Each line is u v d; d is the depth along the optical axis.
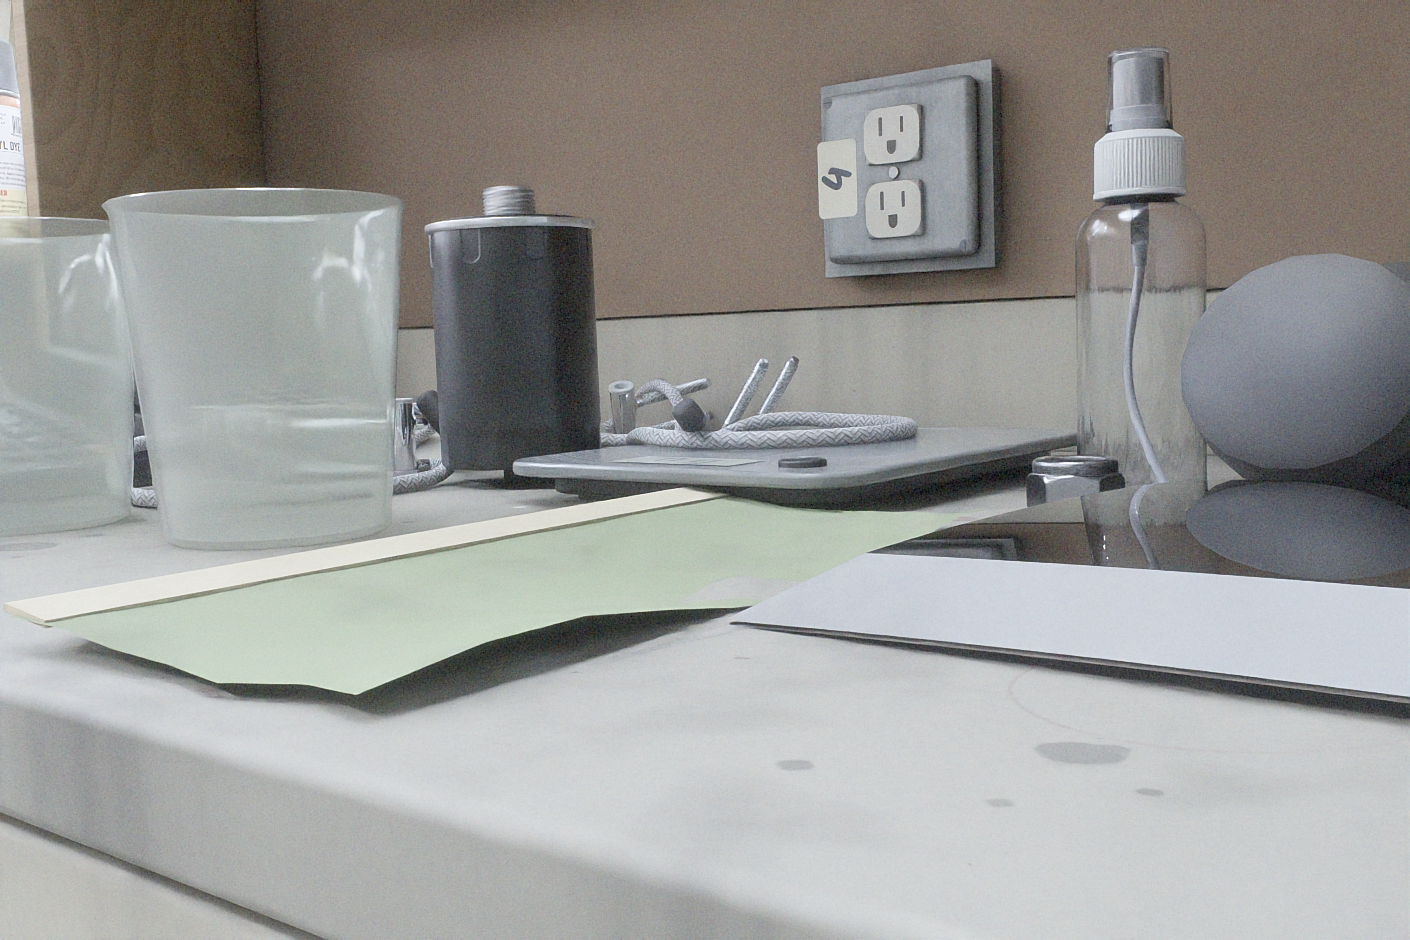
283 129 1.130
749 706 0.256
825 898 0.169
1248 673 0.246
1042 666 0.278
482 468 0.646
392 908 0.217
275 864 0.236
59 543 0.515
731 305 0.867
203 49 1.102
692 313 0.895
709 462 0.545
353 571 0.382
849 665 0.284
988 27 0.744
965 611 0.293
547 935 0.196
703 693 0.266
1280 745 0.221
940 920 0.160
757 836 0.189
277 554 0.468
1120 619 0.272
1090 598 0.280
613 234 0.922
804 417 0.720
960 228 0.741
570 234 0.647
